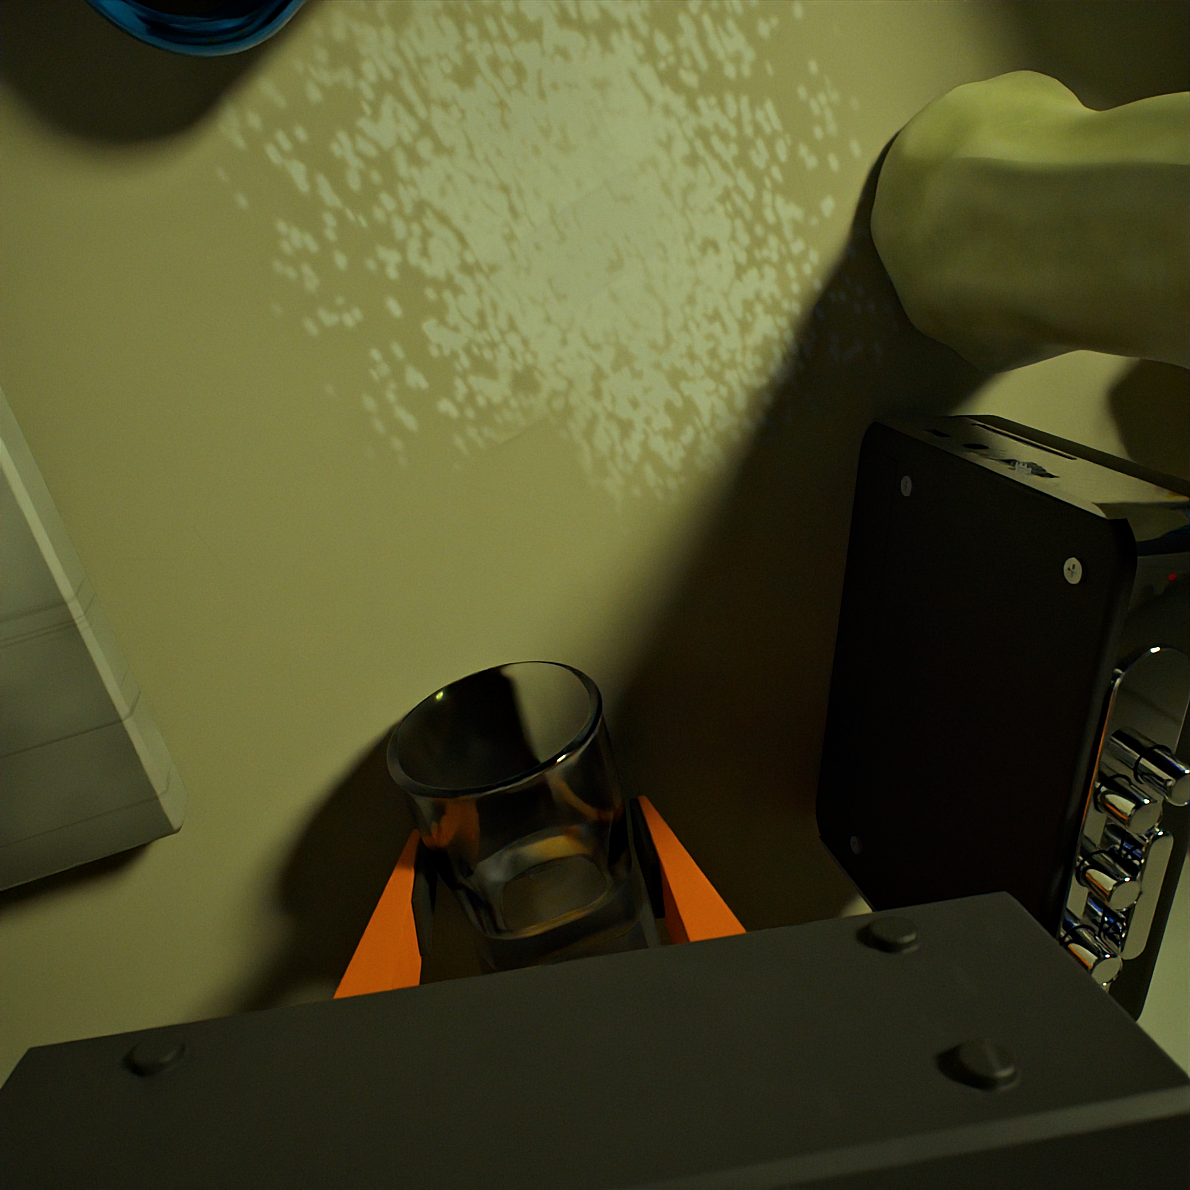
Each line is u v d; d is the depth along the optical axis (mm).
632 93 204
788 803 277
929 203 209
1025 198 185
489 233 206
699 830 272
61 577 194
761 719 265
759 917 289
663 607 246
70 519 205
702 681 256
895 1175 98
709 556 245
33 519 189
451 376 214
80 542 207
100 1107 116
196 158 189
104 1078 121
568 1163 101
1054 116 201
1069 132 190
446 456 220
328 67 189
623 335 220
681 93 206
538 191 206
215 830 236
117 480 204
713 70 206
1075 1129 100
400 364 211
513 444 223
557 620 240
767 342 230
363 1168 103
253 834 239
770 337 229
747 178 216
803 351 233
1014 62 222
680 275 219
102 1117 115
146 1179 105
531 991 129
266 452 210
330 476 215
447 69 194
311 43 187
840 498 248
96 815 212
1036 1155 99
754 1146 100
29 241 186
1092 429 260
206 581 216
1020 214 187
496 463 223
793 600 255
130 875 235
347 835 246
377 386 211
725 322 225
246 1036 126
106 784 210
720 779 268
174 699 223
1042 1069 106
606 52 200
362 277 203
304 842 243
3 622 194
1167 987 264
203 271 195
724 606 250
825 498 247
